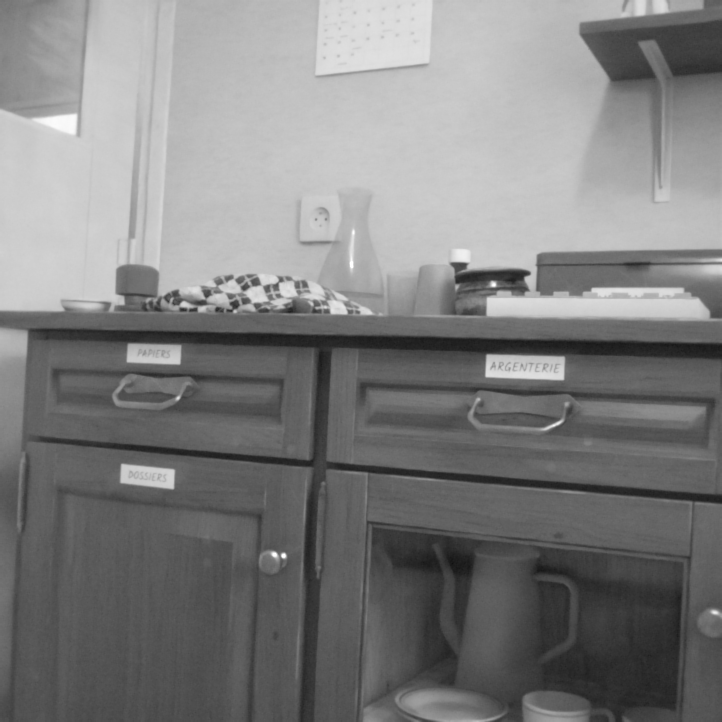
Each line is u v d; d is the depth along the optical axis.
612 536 0.972
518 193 1.492
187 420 1.205
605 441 0.987
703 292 1.137
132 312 1.224
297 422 1.135
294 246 1.660
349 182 1.620
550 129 1.474
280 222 1.675
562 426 0.975
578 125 1.456
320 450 1.143
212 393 1.191
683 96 1.391
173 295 1.229
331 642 1.102
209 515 1.192
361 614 1.090
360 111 1.618
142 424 1.234
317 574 1.109
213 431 1.186
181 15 1.791
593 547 0.983
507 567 1.302
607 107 1.438
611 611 1.387
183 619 1.194
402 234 1.574
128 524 1.239
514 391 1.028
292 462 1.159
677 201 1.388
